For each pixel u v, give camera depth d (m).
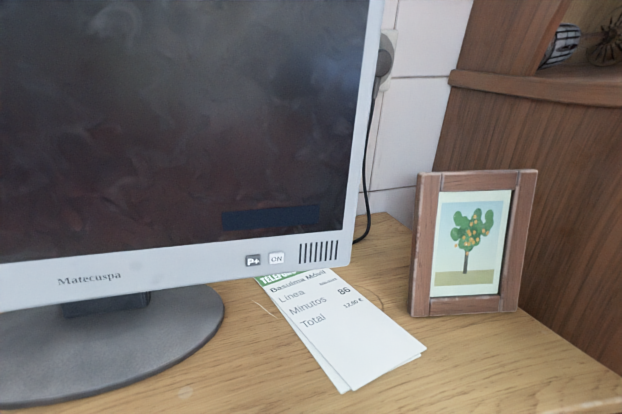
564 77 0.521
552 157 0.525
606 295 0.494
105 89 0.291
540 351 0.410
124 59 0.285
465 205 0.424
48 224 0.324
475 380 0.370
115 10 0.272
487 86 0.589
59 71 0.279
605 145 0.473
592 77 0.505
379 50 0.523
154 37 0.284
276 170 0.355
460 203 0.422
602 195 0.481
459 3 0.614
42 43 0.271
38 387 0.337
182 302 0.429
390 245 0.592
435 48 0.632
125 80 0.291
